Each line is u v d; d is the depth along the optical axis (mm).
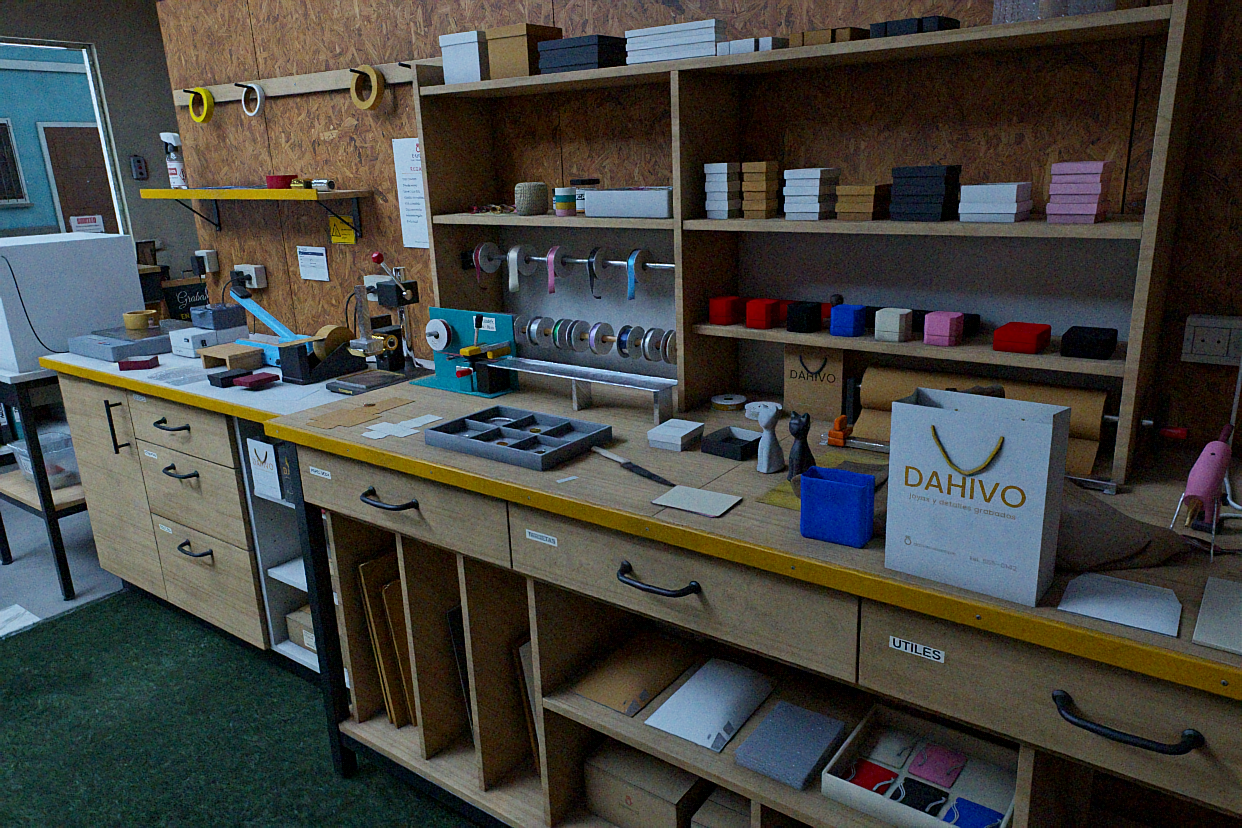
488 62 2018
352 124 2574
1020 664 1055
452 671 1967
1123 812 1735
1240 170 1379
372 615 1998
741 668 1669
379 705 2118
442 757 1949
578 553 1455
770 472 1470
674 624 1395
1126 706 994
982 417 1008
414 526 1705
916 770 1414
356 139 2580
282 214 2886
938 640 1110
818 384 1725
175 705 2452
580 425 1701
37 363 2904
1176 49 1198
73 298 2962
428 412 1900
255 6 2701
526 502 1455
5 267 2797
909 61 1624
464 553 1634
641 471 1491
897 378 1616
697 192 1753
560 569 1490
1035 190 1553
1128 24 1240
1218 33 1355
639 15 1929
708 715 1544
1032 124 1531
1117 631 970
